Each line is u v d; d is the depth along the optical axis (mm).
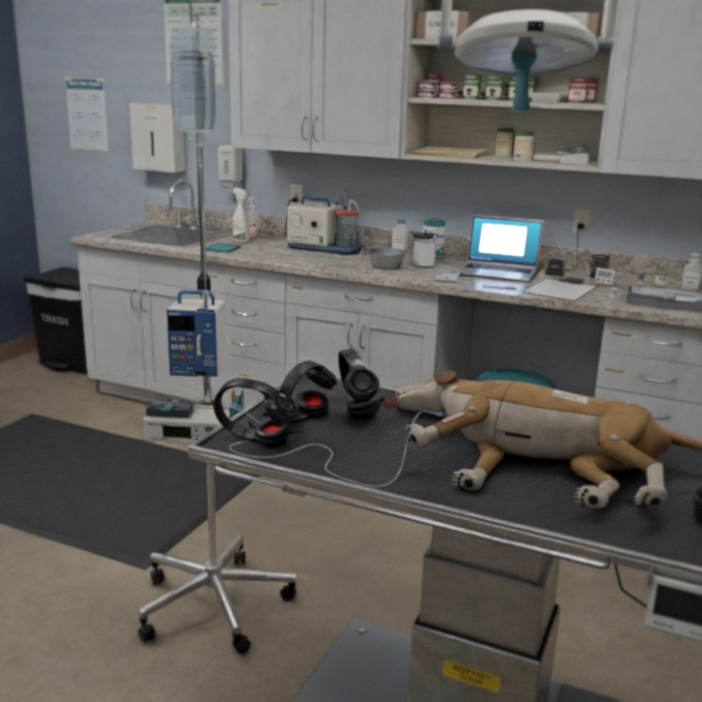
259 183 4419
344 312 3738
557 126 3681
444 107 3871
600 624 2766
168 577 2960
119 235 4358
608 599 2900
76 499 3457
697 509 1749
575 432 1931
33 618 2721
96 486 3569
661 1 3101
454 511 1757
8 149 4894
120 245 4131
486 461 1913
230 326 4030
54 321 4862
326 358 3859
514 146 3786
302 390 2422
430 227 3878
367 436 2125
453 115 3864
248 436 2080
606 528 1717
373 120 3714
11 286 5081
